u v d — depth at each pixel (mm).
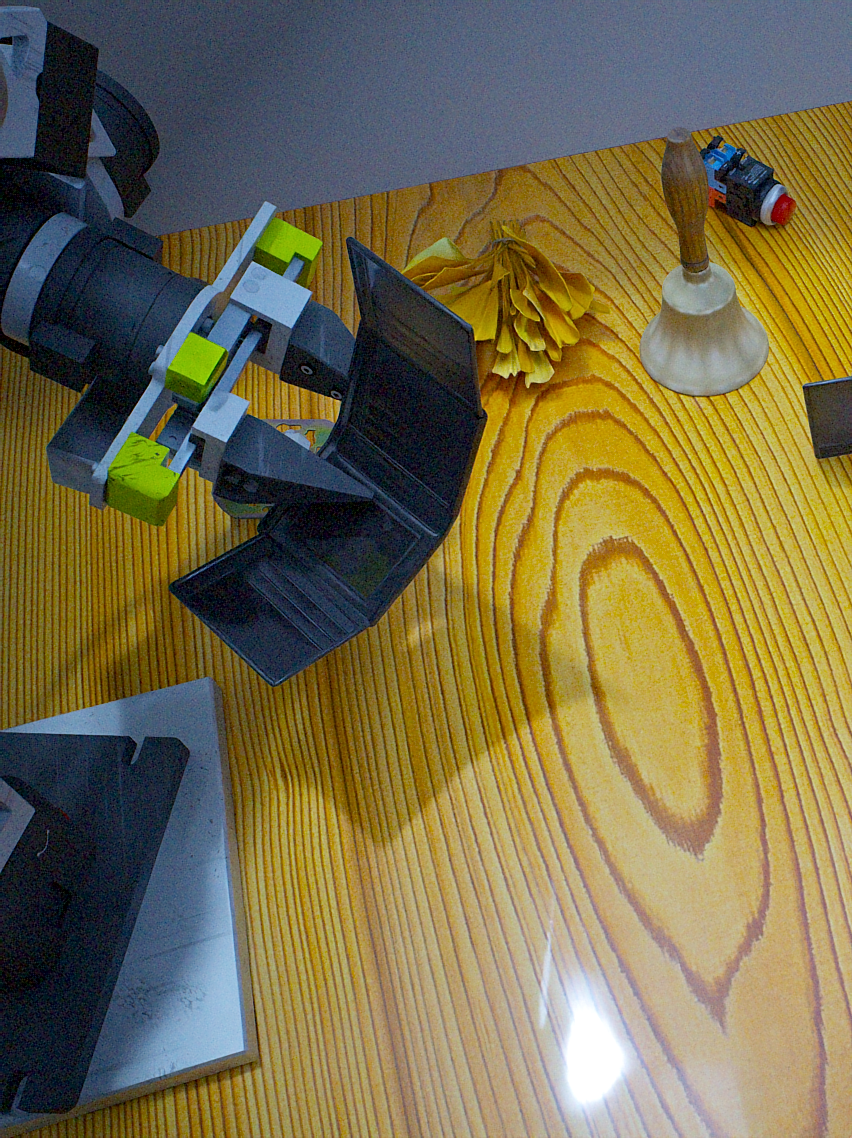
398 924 619
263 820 645
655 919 623
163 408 549
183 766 640
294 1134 569
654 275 851
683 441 778
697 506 753
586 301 796
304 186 864
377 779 658
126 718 655
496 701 683
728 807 655
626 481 762
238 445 544
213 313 559
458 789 656
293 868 632
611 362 810
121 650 694
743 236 872
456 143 874
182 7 746
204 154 823
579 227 873
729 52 885
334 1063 585
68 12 729
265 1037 590
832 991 607
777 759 670
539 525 743
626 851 641
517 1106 577
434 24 802
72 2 725
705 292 762
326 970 607
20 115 481
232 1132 568
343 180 869
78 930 589
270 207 582
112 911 594
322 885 628
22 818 549
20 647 693
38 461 758
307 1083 580
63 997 573
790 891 632
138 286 526
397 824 646
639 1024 597
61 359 519
